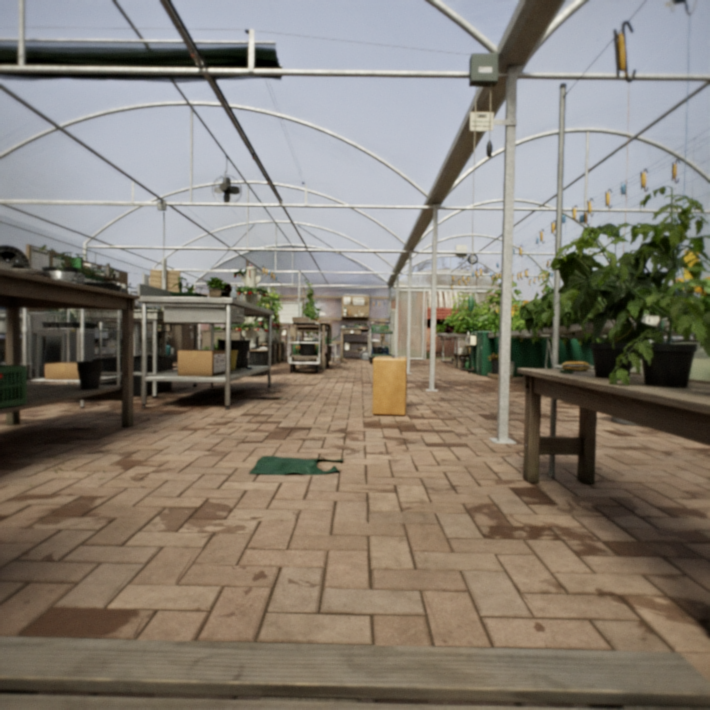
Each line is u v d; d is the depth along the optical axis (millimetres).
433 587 1229
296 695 658
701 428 1084
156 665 689
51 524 1594
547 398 5410
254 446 2781
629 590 1231
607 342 1783
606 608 1146
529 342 8611
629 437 3248
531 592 1219
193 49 2740
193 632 1026
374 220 8942
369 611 1116
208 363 4302
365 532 1573
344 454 2624
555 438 2159
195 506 1782
